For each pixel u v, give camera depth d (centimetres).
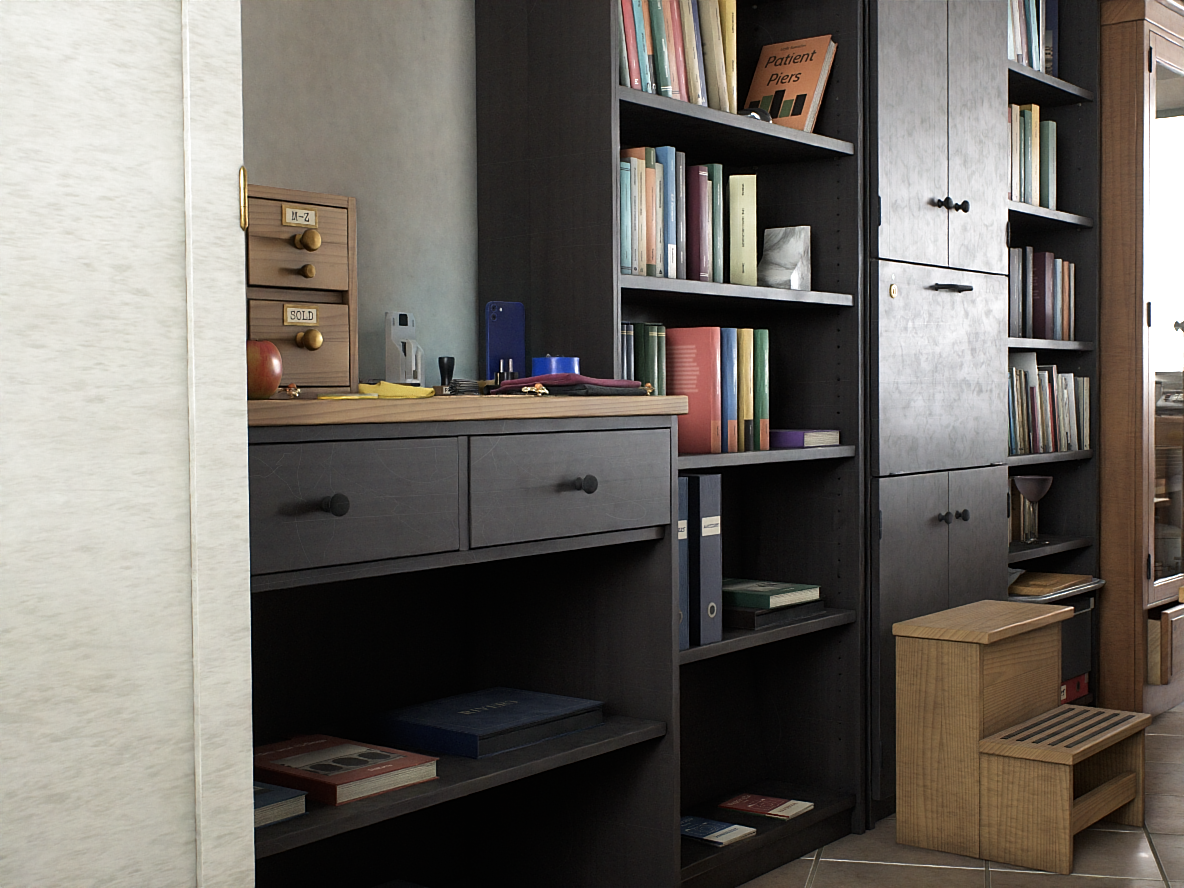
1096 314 400.1
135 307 134.6
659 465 225.3
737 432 274.3
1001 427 349.1
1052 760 277.6
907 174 311.4
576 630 239.6
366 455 179.7
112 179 132.6
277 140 225.2
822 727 308.6
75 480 130.2
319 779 186.6
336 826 178.4
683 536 257.1
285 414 168.5
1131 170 399.2
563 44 243.6
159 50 136.2
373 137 240.2
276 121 225.0
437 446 188.9
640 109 250.0
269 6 223.7
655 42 250.4
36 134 126.9
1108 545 405.9
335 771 190.5
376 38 240.4
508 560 247.7
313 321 184.7
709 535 263.2
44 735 128.2
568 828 241.8
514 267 251.3
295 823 177.0
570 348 244.7
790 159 305.2
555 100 245.0
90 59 130.7
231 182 141.5
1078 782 315.0
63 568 129.4
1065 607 316.0
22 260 126.0
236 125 141.9
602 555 236.0
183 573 138.9
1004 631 290.2
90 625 131.5
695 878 262.6
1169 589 417.7
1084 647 398.1
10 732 125.8
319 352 185.7
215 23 139.9
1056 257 406.1
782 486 312.5
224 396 141.2
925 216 318.0
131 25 133.9
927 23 317.5
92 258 131.2
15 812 126.2
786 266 296.0
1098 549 403.3
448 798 193.1
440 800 191.9
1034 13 370.0
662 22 251.0
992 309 344.5
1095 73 398.2
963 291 330.4
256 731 219.8
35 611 127.4
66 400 129.4
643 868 233.1
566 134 243.8
